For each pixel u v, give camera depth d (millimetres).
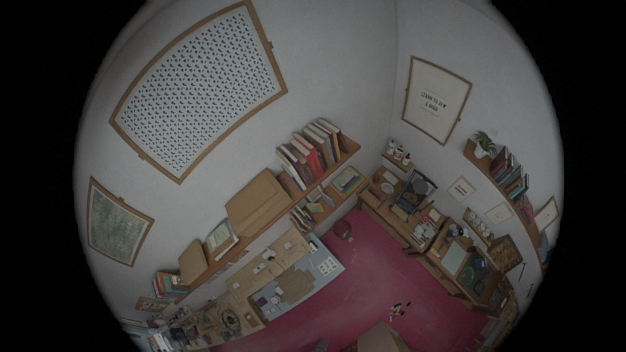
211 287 1142
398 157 1564
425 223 1547
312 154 644
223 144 537
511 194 420
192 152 446
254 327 1185
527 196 314
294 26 381
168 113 297
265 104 541
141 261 378
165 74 212
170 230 519
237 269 1269
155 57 141
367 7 424
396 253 2087
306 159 653
